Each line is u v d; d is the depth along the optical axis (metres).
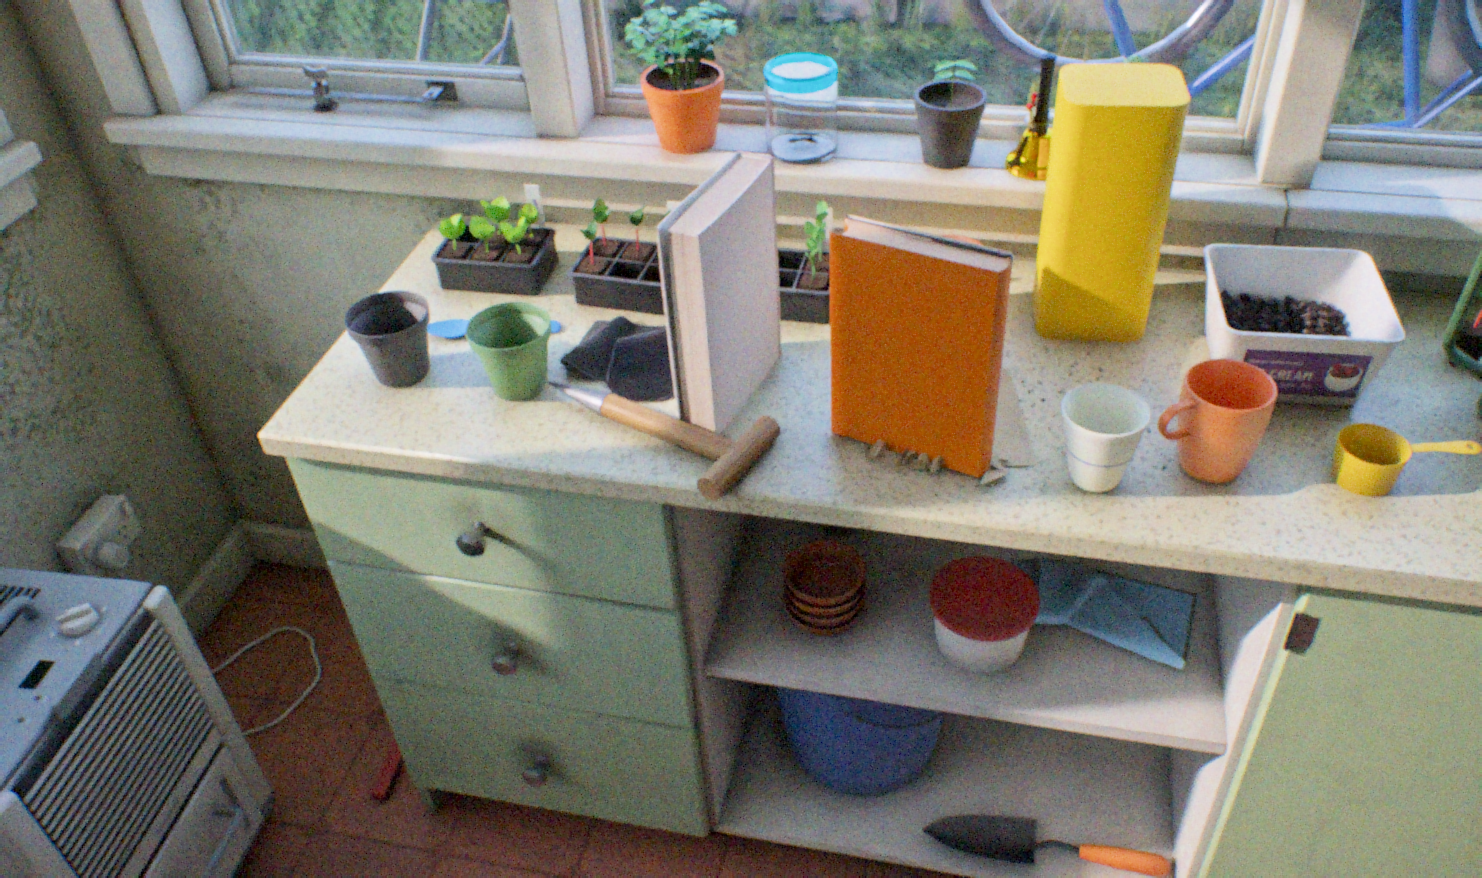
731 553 1.514
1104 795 1.628
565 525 1.270
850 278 1.097
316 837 1.747
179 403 1.962
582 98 1.507
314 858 1.721
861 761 1.567
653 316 1.406
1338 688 1.173
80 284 1.727
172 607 1.485
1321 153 1.388
